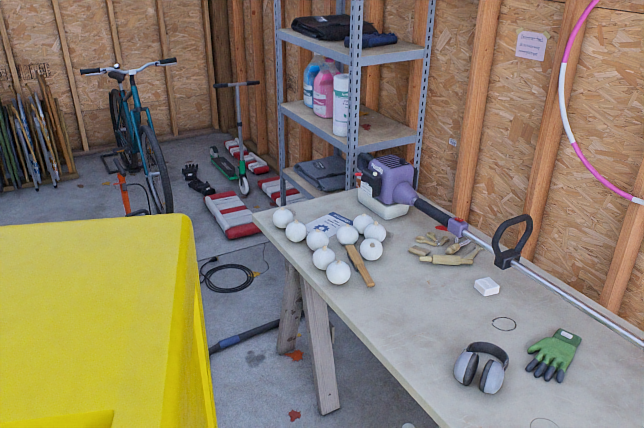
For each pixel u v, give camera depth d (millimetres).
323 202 2411
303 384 2439
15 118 4219
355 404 2339
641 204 1747
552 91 1969
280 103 3108
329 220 2261
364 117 2890
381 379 2468
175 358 767
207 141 5148
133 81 3562
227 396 2375
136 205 3977
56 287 892
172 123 5129
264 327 2732
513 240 2428
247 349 2638
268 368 2526
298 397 2372
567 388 1450
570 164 2076
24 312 837
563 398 1419
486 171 2478
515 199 2362
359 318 1703
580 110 1986
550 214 2214
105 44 4622
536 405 1398
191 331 965
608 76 1862
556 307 1756
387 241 2117
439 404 1400
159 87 4995
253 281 3139
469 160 2486
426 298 1796
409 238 2138
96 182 4326
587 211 2057
